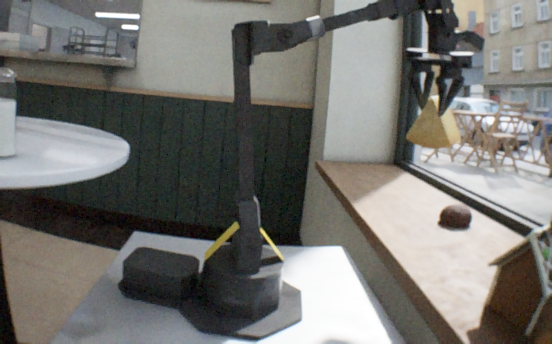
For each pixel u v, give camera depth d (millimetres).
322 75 1684
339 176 1184
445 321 332
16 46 1869
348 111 1472
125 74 1940
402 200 897
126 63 1798
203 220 1853
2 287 585
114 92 1924
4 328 565
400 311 519
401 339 388
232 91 1900
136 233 749
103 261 1435
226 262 504
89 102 1930
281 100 1882
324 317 467
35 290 1078
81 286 1190
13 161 455
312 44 1890
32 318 904
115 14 10646
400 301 532
